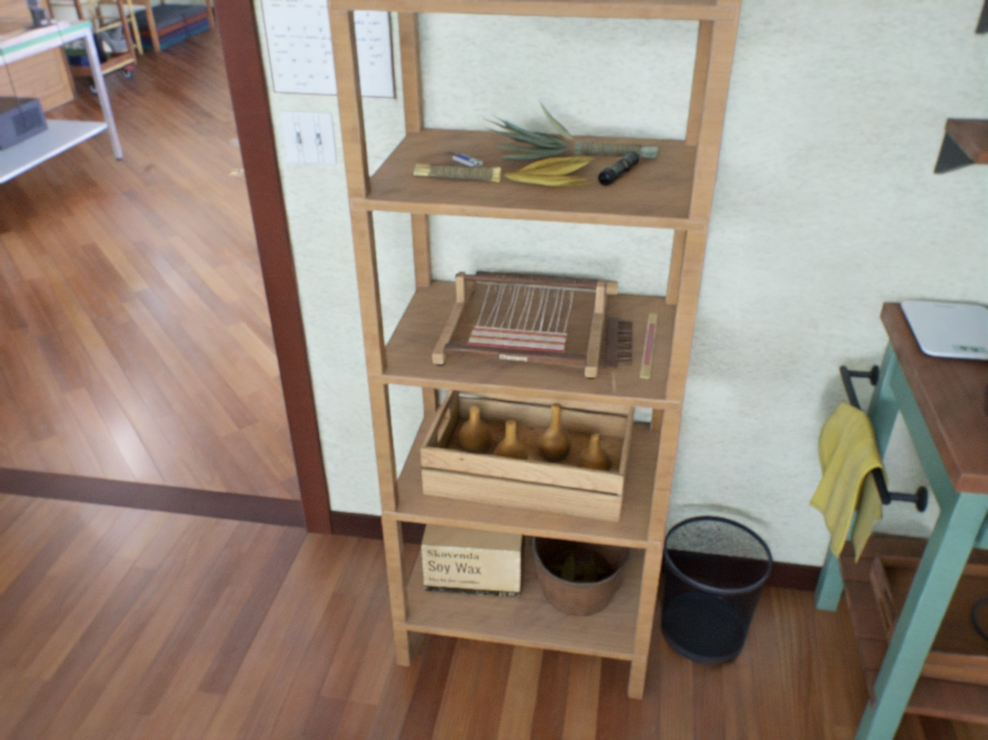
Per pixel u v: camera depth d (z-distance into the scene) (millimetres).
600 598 2003
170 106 6406
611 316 1840
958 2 1526
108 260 4135
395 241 1972
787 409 2044
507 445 1897
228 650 2175
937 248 1772
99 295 3827
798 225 1793
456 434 2064
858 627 1905
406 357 1700
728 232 1827
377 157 1867
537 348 1625
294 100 1828
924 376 1598
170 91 6767
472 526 1824
